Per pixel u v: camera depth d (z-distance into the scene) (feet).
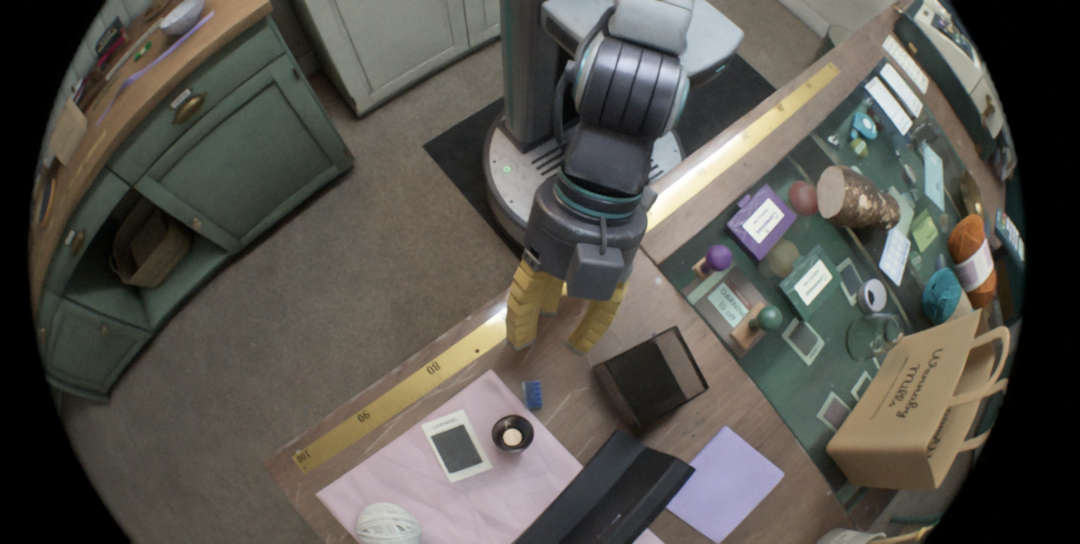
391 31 4.332
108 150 2.142
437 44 4.980
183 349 4.584
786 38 6.061
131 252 4.273
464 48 5.339
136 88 2.252
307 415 4.443
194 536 3.766
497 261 4.954
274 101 3.378
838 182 1.696
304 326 4.725
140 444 4.114
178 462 4.122
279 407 4.453
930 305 1.631
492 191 4.284
